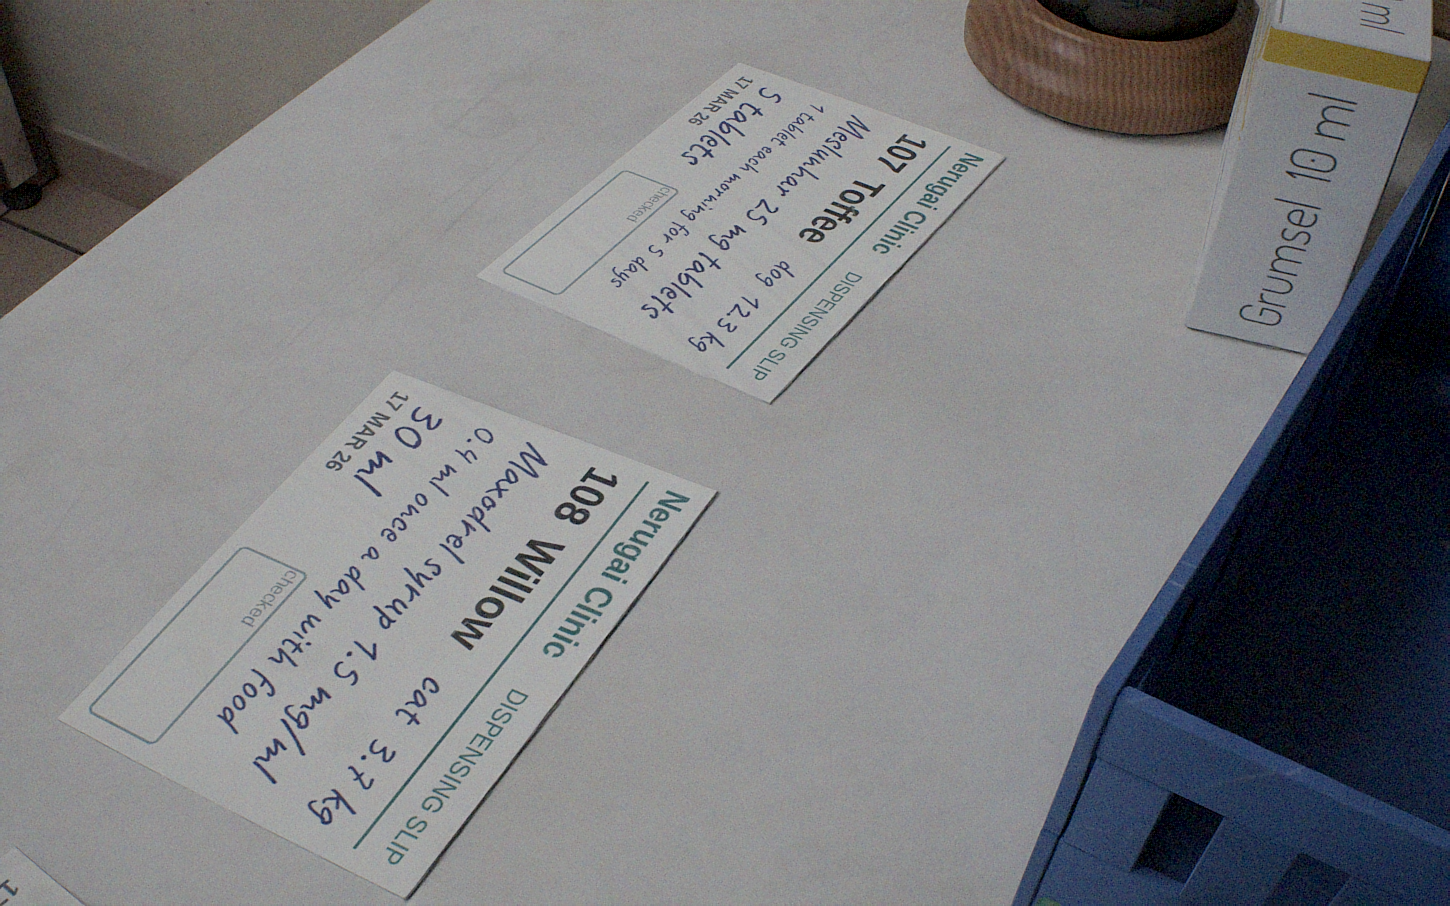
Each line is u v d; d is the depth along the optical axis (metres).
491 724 0.289
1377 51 0.293
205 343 0.357
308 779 0.281
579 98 0.419
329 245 0.380
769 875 0.270
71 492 0.327
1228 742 0.202
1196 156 0.404
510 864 0.271
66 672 0.297
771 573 0.314
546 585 0.311
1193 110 0.401
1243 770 0.203
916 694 0.295
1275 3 0.303
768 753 0.286
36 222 1.760
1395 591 0.306
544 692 0.294
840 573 0.314
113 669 0.296
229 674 0.296
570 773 0.284
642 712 0.292
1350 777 0.278
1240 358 0.354
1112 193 0.394
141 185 1.734
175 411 0.343
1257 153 0.320
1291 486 0.314
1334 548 0.314
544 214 0.387
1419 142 0.411
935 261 0.376
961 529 0.321
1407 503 0.322
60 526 0.321
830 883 0.269
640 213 0.386
